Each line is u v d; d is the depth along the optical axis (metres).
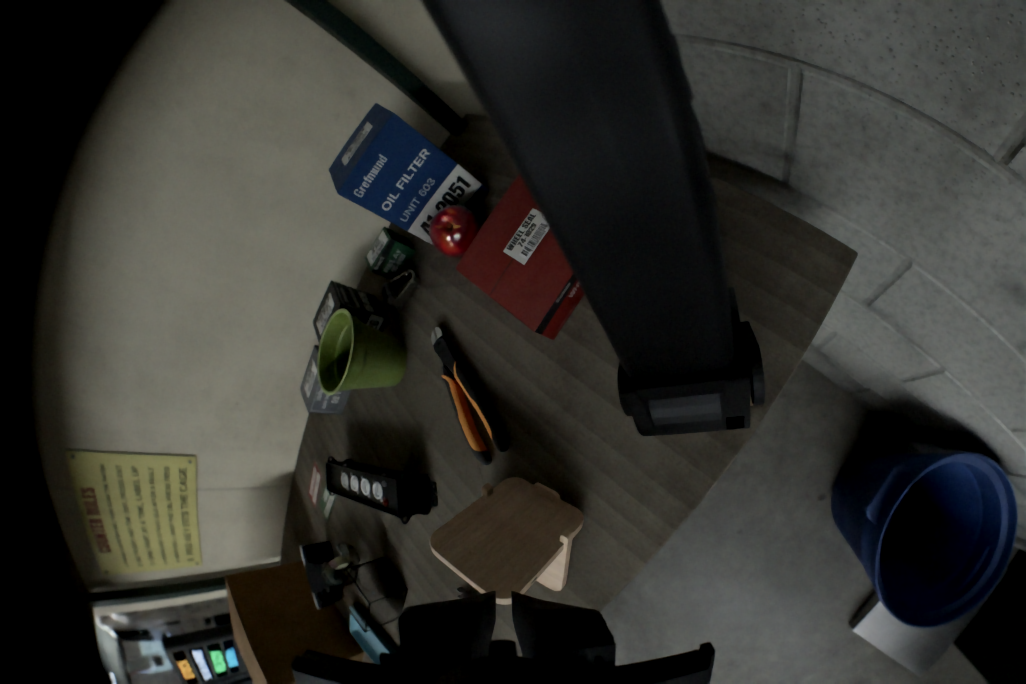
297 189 0.374
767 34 0.189
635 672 0.106
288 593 0.455
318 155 0.370
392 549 0.444
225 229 0.303
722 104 0.317
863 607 0.805
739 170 0.423
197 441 0.383
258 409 0.494
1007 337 0.243
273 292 0.429
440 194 0.398
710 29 0.218
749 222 0.305
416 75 0.403
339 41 0.264
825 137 0.260
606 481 0.329
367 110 0.385
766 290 0.293
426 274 0.476
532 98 0.065
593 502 0.331
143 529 0.275
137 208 0.160
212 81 0.164
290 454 0.607
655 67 0.057
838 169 0.287
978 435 0.451
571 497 0.341
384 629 0.445
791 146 0.313
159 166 0.163
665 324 0.125
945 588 0.462
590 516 0.331
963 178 0.165
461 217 0.383
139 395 0.250
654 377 0.154
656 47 0.053
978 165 0.142
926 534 0.661
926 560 0.593
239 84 0.200
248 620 0.336
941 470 0.621
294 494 0.622
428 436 0.430
